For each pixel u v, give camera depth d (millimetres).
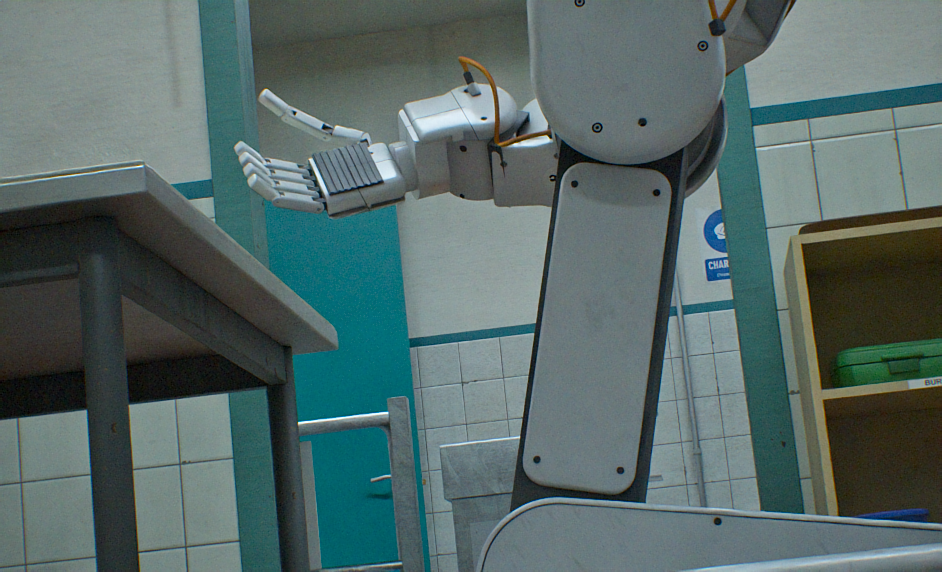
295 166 1956
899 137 3410
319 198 1921
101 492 1520
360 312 6769
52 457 3502
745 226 3411
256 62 7166
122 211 1560
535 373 1556
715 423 6695
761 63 3474
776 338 3368
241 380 2230
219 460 3461
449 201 6972
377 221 6837
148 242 1672
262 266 1924
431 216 6970
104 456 1524
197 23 3628
